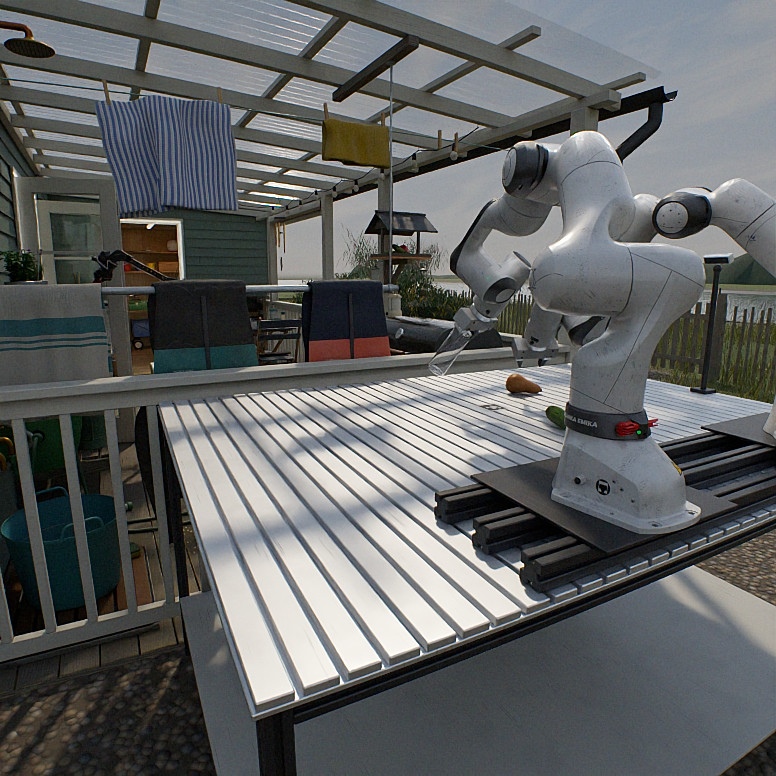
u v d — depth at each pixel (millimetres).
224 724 1200
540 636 1519
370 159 1866
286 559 709
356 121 3048
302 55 2248
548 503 783
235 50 2117
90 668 1664
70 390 1512
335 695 523
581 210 781
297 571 680
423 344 2394
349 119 3025
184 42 2021
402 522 821
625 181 805
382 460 1099
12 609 1891
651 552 728
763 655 1417
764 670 1360
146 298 9475
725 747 1128
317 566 714
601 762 1103
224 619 599
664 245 738
